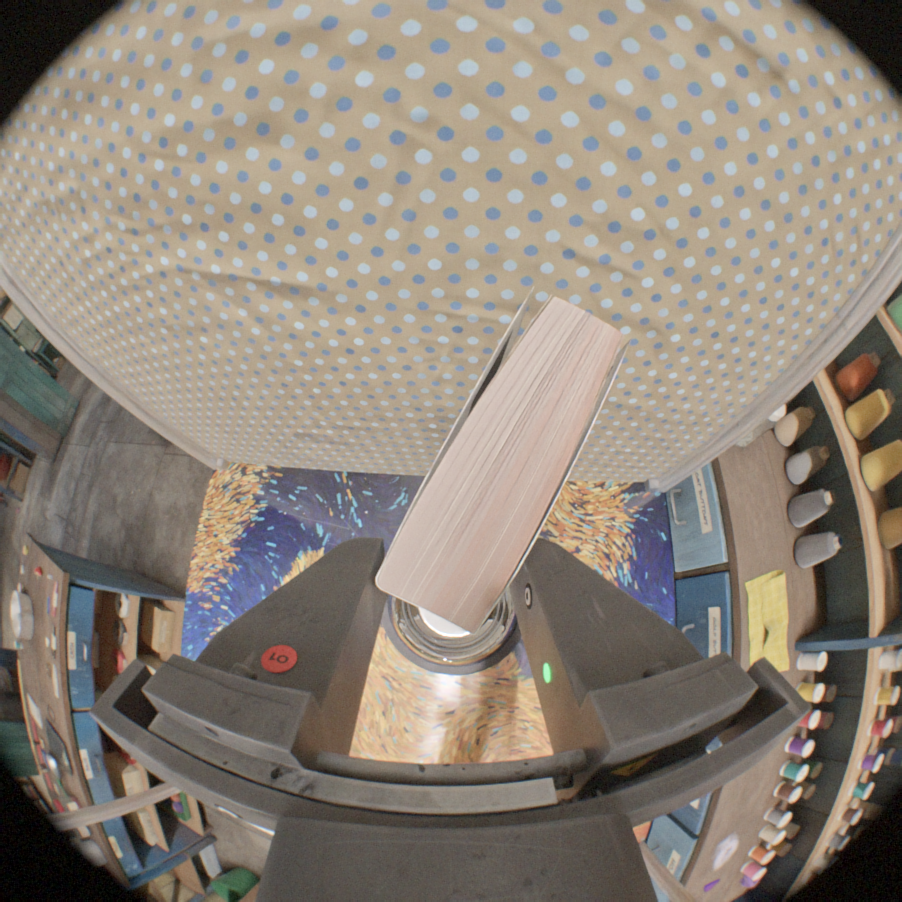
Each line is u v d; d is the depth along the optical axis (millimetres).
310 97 79
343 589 81
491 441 112
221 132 82
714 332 193
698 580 503
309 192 127
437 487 103
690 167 95
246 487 507
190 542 1331
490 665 378
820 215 78
